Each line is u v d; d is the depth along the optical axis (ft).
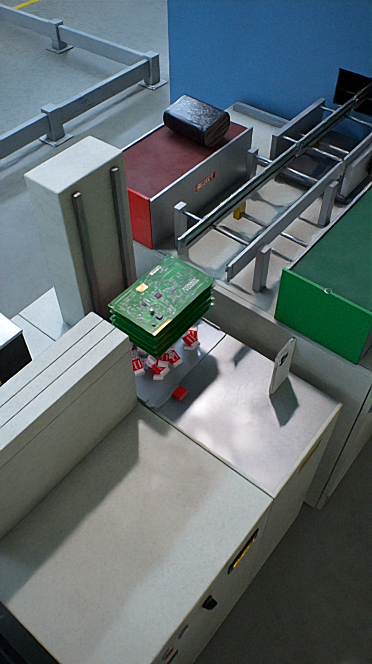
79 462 3.713
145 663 2.941
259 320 4.315
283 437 3.818
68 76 12.451
